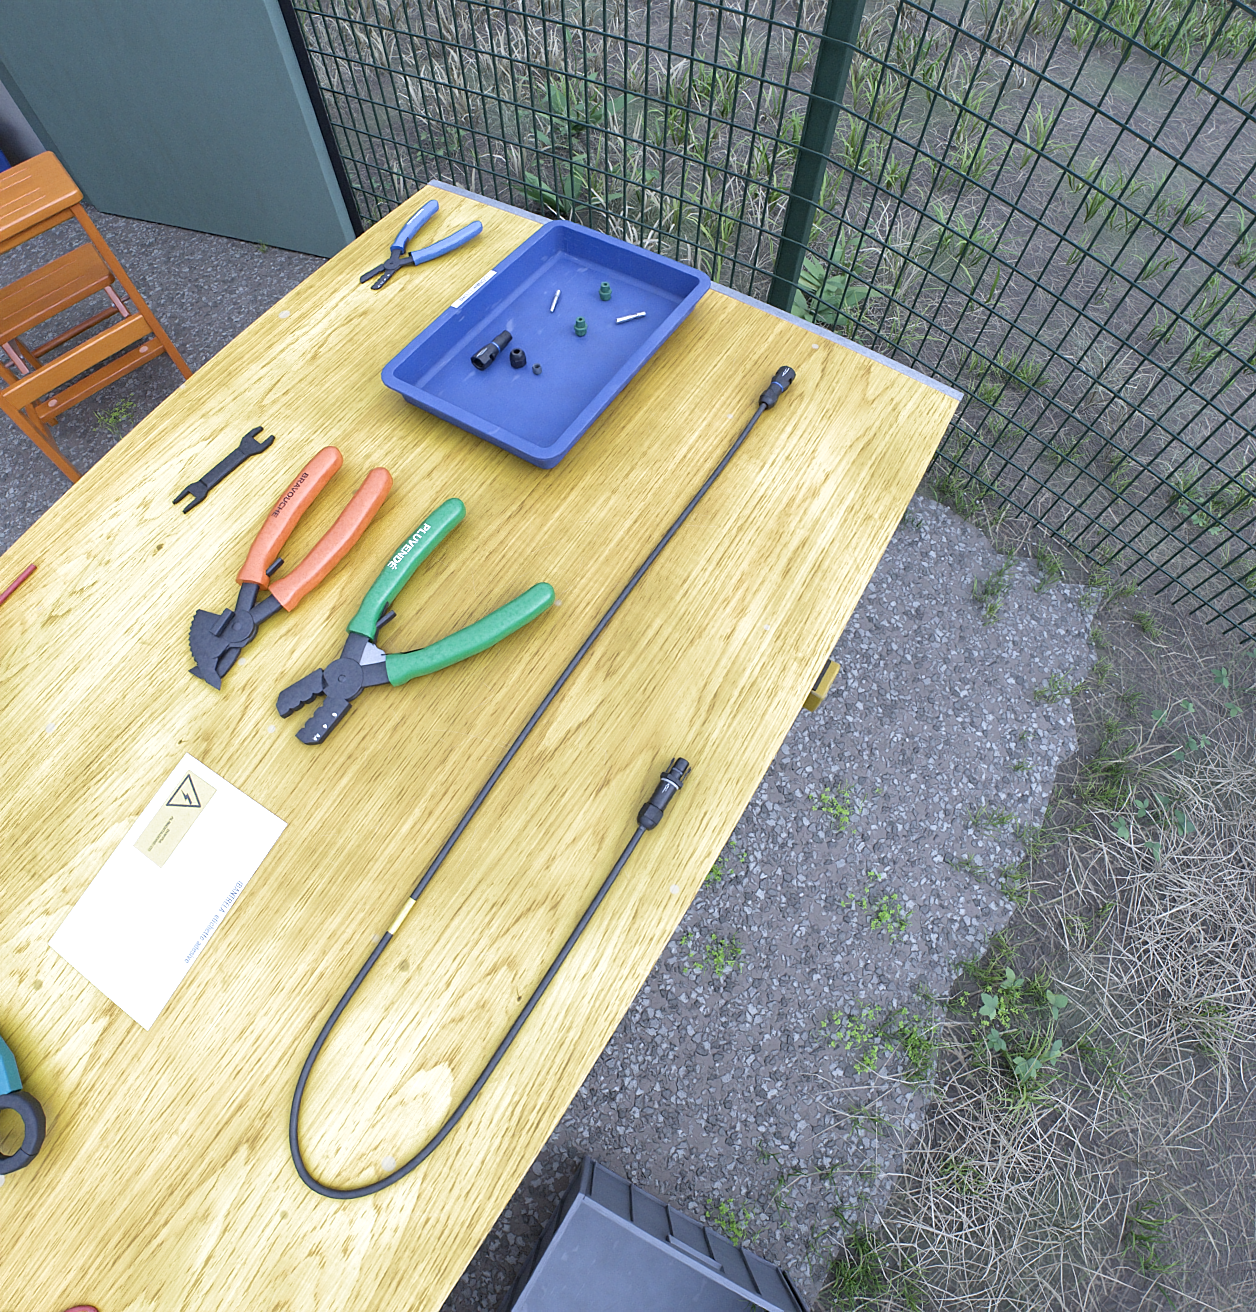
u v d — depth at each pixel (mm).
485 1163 438
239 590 615
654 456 680
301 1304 397
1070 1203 1072
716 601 615
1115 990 1221
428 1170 435
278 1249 410
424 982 486
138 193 2033
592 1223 1062
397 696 576
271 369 729
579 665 589
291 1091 452
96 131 1845
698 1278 1028
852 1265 1042
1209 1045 1092
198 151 1801
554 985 488
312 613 606
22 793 534
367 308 769
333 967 488
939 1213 1055
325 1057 463
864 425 702
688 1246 927
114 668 582
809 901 1296
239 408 706
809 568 631
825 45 1061
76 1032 461
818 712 1451
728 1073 1172
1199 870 1314
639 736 565
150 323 1516
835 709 1454
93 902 499
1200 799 1257
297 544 635
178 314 1946
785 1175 1072
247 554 631
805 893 1302
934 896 1299
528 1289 862
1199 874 1303
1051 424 1801
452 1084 458
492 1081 460
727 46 2666
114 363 1667
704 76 2431
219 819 530
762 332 756
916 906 1291
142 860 514
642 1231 895
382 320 760
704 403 710
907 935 1269
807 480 671
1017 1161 1104
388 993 482
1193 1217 1053
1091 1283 1017
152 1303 392
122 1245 405
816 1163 1110
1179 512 1692
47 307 1559
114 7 1457
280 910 504
